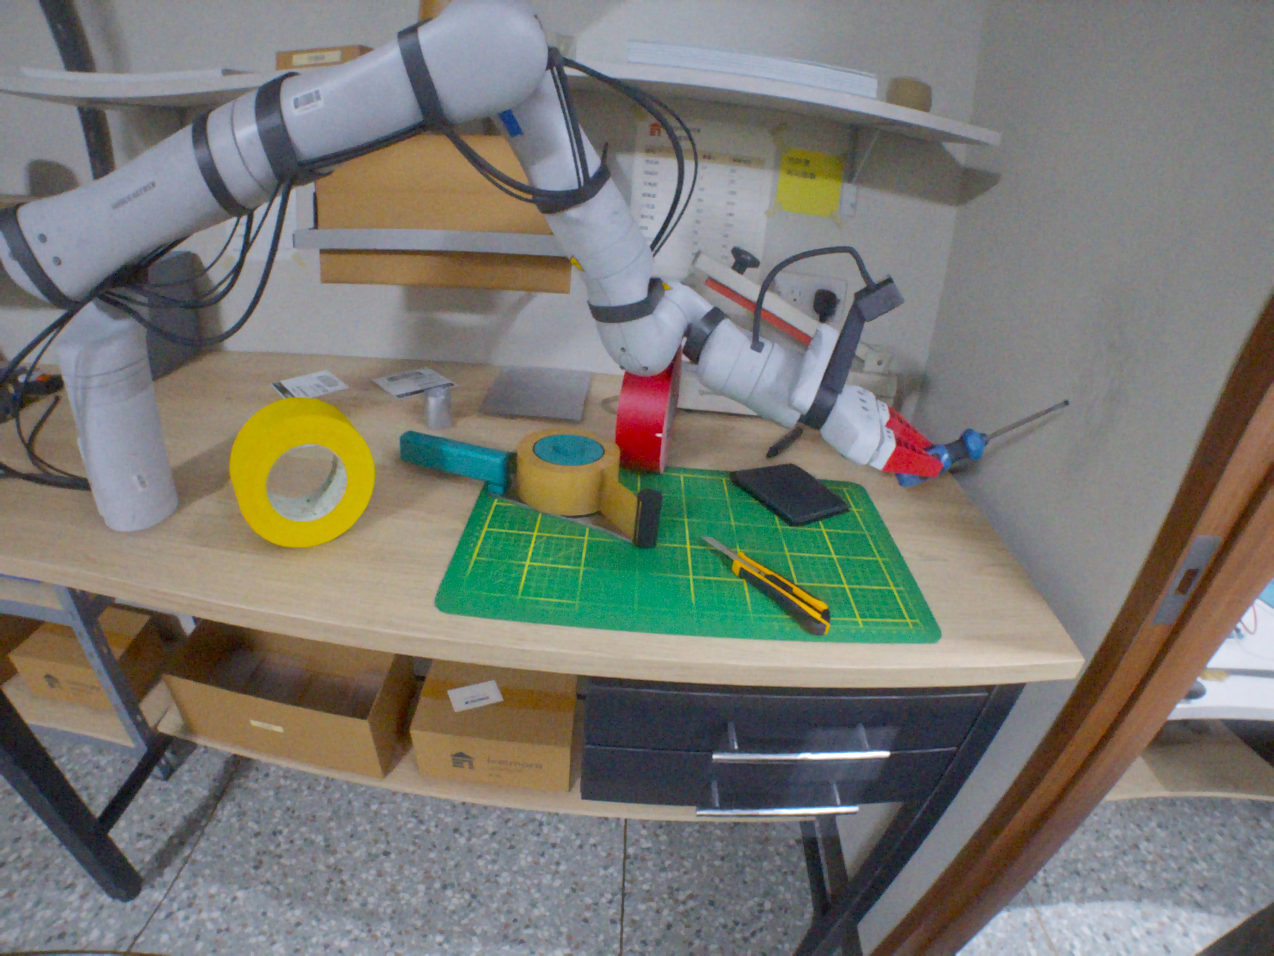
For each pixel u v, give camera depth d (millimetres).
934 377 1034
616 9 832
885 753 553
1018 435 768
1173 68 474
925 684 525
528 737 1071
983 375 868
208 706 1037
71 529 556
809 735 597
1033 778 610
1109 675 522
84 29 822
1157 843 1188
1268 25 409
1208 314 439
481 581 575
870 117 727
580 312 1051
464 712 1104
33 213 414
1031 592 616
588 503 673
